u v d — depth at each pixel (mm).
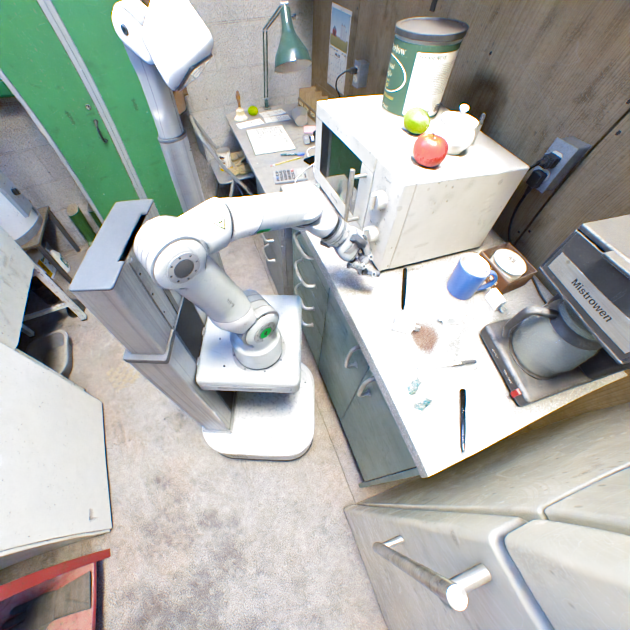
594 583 171
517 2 626
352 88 1343
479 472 629
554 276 442
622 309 358
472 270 708
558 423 752
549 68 599
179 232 383
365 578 1113
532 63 623
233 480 1334
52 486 944
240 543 1195
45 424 1010
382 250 697
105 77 1092
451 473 845
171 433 1445
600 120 548
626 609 160
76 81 1074
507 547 241
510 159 592
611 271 361
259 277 1933
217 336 853
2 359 897
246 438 1197
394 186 562
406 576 576
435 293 732
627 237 364
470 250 811
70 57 1020
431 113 666
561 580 193
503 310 704
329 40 1377
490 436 551
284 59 1043
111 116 1209
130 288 479
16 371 943
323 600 1077
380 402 780
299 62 1145
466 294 695
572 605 192
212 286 476
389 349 656
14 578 1119
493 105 730
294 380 786
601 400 684
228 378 790
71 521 973
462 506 416
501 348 601
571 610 194
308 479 1334
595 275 380
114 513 1247
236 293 549
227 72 1556
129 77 1117
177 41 325
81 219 1876
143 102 1208
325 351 1217
